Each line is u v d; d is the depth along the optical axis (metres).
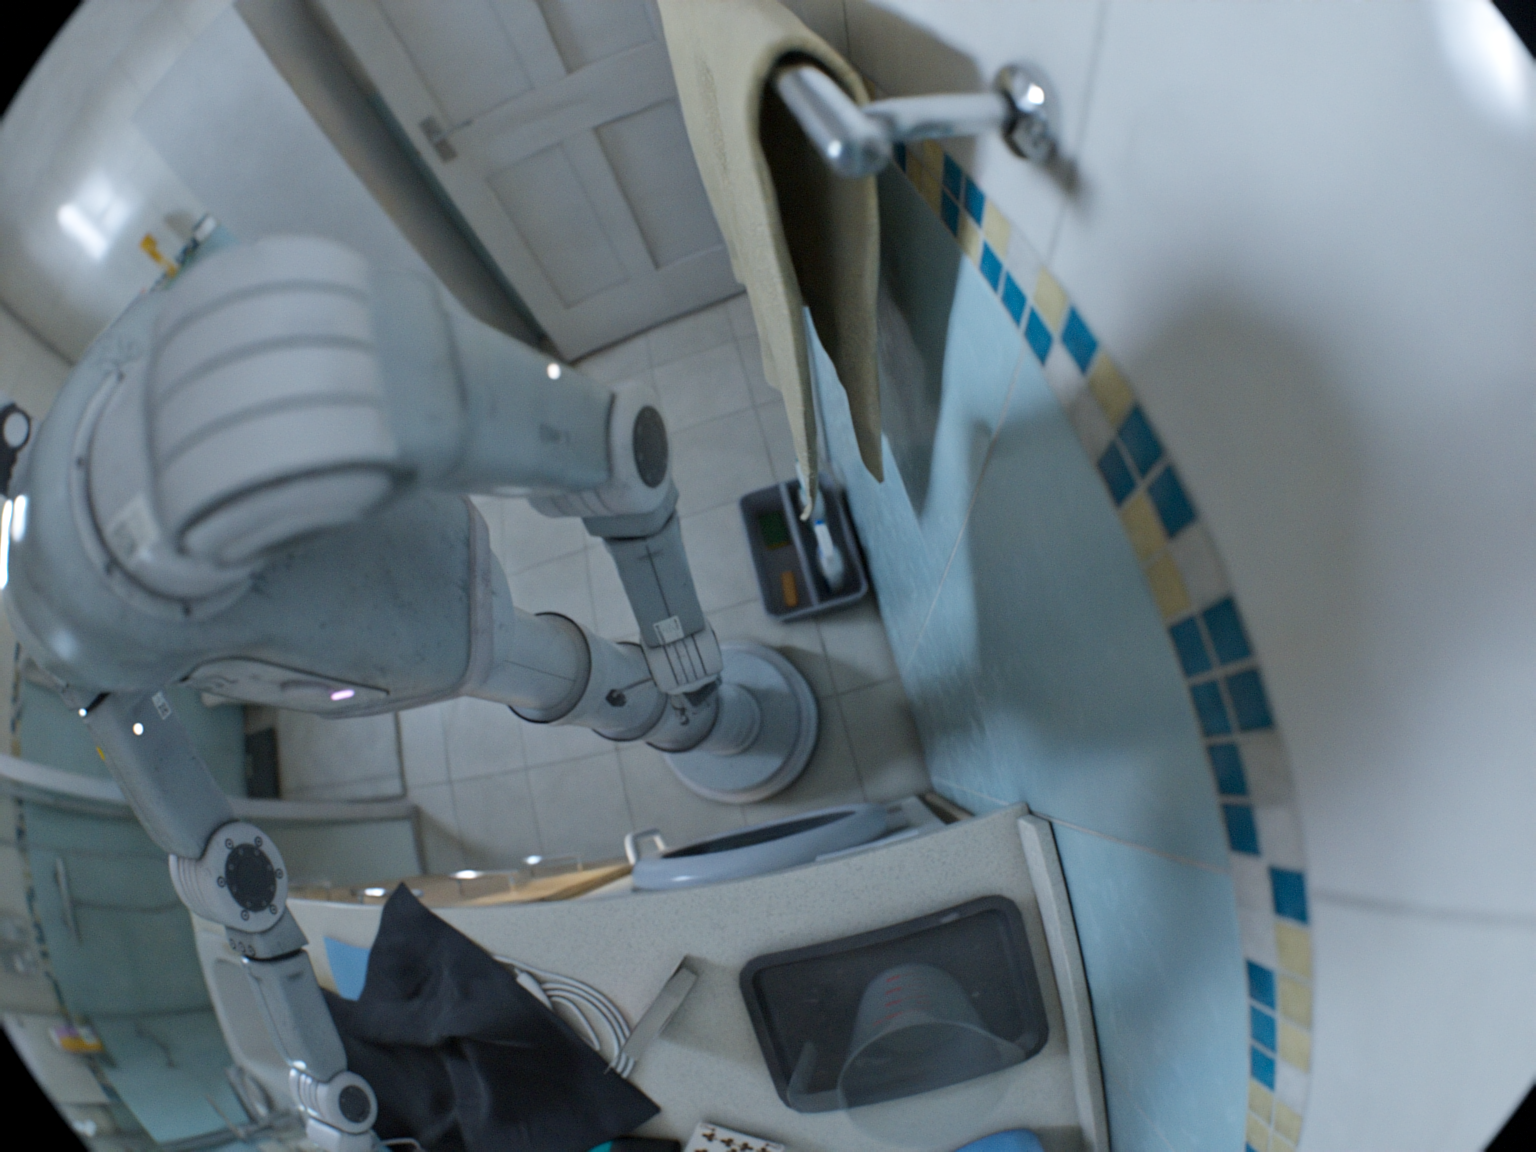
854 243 0.272
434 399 0.148
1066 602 0.282
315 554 0.197
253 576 0.156
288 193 0.787
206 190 0.611
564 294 1.620
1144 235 0.127
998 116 0.143
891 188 0.323
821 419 1.389
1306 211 0.066
